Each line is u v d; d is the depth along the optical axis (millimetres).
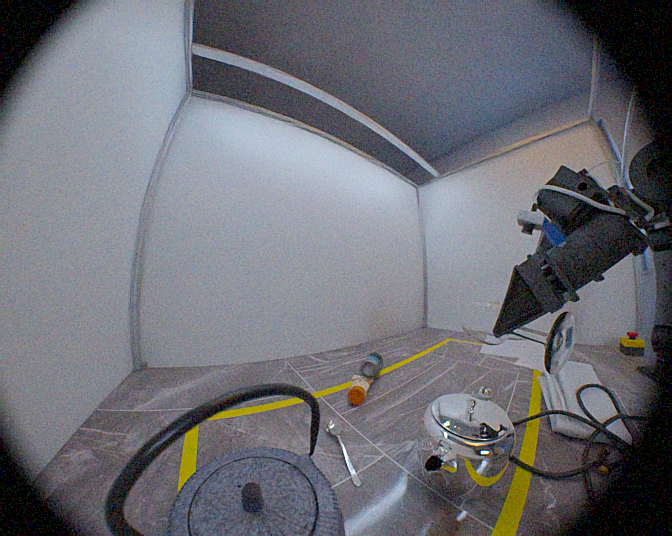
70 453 84
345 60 745
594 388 134
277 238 651
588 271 99
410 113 1083
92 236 217
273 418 298
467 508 94
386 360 603
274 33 578
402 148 852
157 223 447
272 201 650
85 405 157
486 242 809
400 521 101
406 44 598
